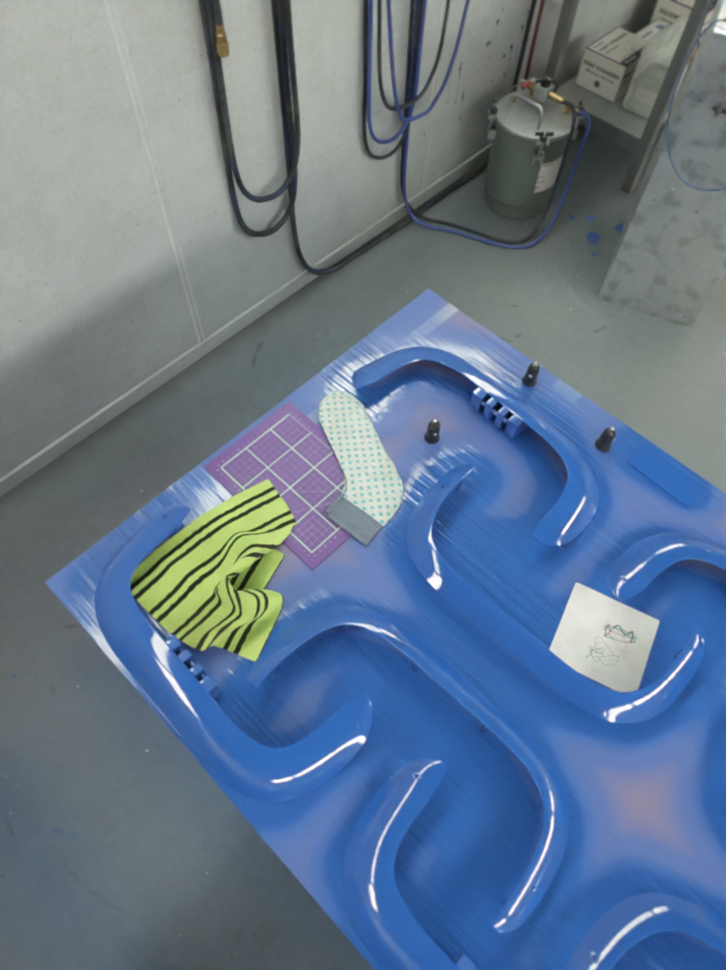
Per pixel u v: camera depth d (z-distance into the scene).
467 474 0.998
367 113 1.938
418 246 2.385
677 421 2.032
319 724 0.854
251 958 1.359
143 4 1.326
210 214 1.792
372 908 0.734
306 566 0.959
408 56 1.937
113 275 1.685
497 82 2.379
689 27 2.061
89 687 1.615
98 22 1.286
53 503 1.856
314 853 0.783
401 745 0.843
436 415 1.093
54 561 1.772
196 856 1.445
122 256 1.668
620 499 1.023
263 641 0.904
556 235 2.427
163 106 1.495
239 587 0.940
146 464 1.923
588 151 2.670
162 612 0.921
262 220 1.950
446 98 2.223
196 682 0.833
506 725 0.823
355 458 1.040
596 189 2.557
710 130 1.724
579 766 0.835
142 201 1.611
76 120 1.373
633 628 0.924
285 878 1.428
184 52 1.452
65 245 1.534
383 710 0.864
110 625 0.889
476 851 0.788
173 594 0.934
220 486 1.021
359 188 2.185
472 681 0.885
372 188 2.235
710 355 2.163
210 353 2.128
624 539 0.990
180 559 0.957
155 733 1.566
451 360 1.100
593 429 1.086
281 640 0.884
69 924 1.381
